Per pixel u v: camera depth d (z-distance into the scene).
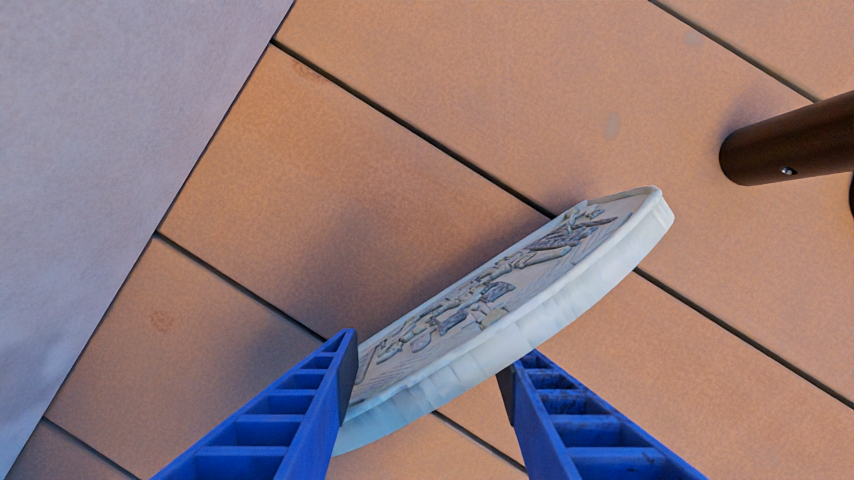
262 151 0.260
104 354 0.266
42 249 0.188
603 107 0.253
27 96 0.145
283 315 0.268
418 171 0.257
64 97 0.157
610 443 0.099
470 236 0.257
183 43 0.194
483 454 0.260
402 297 0.259
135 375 0.266
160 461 0.267
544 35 0.253
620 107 0.252
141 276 0.264
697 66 0.250
